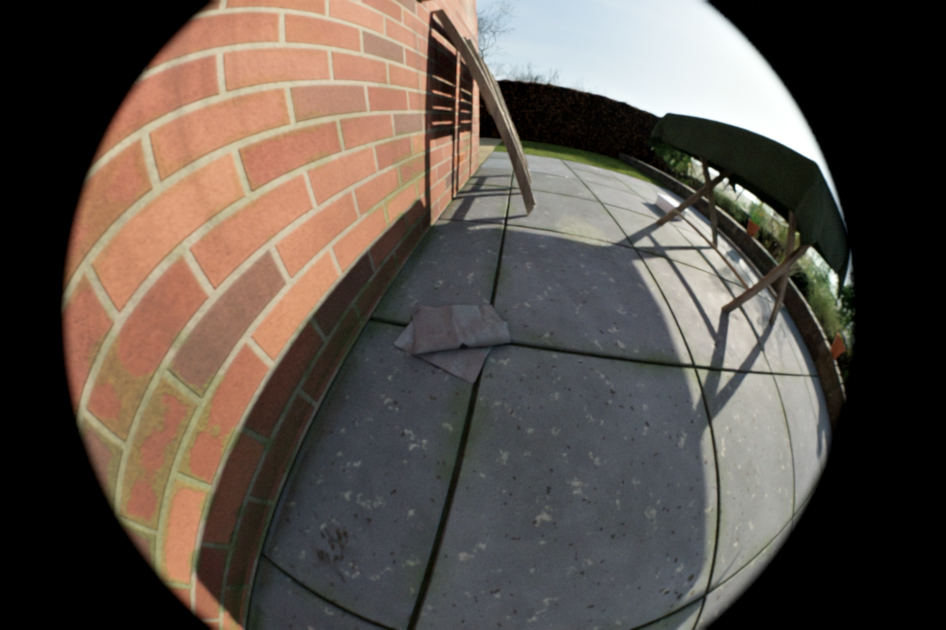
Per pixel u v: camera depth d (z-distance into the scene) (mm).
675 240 919
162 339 109
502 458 336
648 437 320
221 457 171
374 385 436
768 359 342
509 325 534
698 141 500
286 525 225
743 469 177
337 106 282
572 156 2732
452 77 746
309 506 261
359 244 478
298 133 235
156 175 62
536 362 463
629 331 504
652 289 618
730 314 520
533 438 356
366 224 487
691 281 658
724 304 560
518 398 411
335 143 319
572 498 275
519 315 555
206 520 102
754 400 278
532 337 507
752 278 722
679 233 1005
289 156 238
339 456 333
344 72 252
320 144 287
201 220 141
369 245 517
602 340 490
